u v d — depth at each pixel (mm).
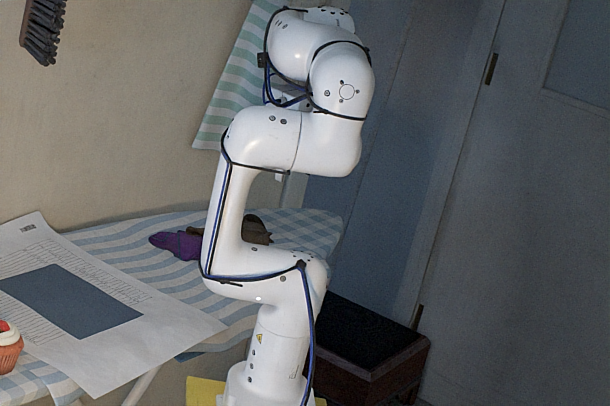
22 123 2082
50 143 2151
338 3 2583
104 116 2224
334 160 1557
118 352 1832
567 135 3114
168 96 2330
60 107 2132
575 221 3138
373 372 3242
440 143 3437
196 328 1934
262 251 1648
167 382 2740
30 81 2055
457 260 3420
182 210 2513
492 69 3280
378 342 3347
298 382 1715
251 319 2054
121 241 2207
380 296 3826
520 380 3337
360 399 3259
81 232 2202
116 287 2036
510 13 3215
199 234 2271
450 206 3452
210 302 2037
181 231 2256
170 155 2410
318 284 1642
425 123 3595
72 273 2053
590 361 3174
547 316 3243
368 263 3836
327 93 1533
